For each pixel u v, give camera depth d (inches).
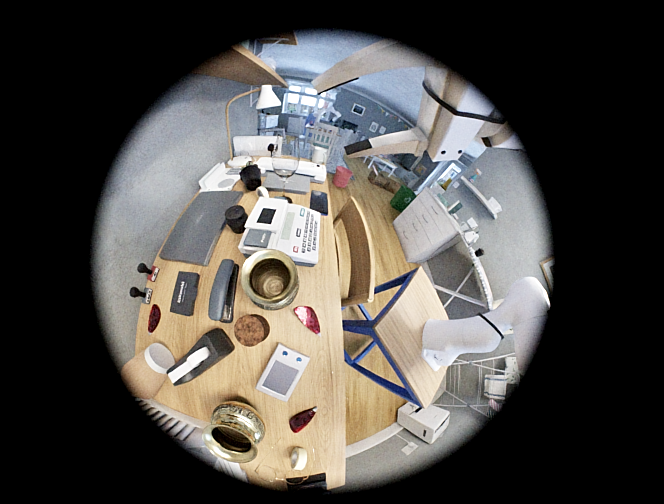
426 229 47.48
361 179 95.79
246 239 9.20
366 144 3.82
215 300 6.90
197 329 6.86
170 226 9.56
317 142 62.72
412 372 9.09
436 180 110.30
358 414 23.12
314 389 7.50
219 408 3.32
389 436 15.20
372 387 29.19
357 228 15.69
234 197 13.20
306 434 4.80
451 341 7.82
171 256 7.64
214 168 13.72
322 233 15.19
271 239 10.43
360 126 118.69
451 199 42.05
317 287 12.01
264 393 6.29
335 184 75.20
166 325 5.51
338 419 6.15
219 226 10.89
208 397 4.27
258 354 7.86
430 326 11.52
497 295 19.78
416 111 52.88
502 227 18.07
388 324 11.32
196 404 3.33
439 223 40.06
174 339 5.39
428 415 14.49
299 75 50.06
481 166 20.21
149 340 3.81
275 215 11.19
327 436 4.92
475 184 26.52
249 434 2.59
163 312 5.83
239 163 17.78
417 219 52.64
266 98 9.15
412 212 55.61
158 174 5.16
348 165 106.93
